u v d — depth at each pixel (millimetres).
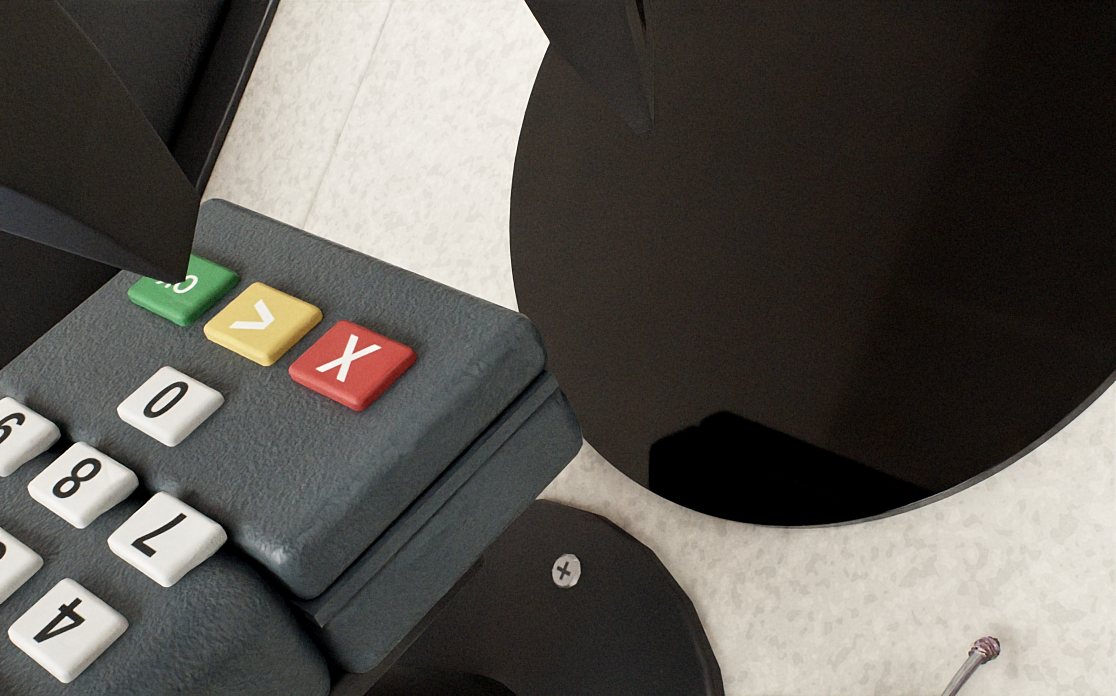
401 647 238
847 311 293
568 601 312
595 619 307
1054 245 271
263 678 215
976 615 267
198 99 434
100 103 153
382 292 247
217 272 262
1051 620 259
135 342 260
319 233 394
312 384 235
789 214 306
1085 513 260
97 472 235
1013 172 279
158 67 423
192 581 215
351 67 403
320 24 415
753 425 299
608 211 334
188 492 229
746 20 324
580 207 339
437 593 233
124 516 230
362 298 248
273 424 233
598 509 320
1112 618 254
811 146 307
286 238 267
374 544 224
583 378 327
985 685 263
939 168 289
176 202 159
